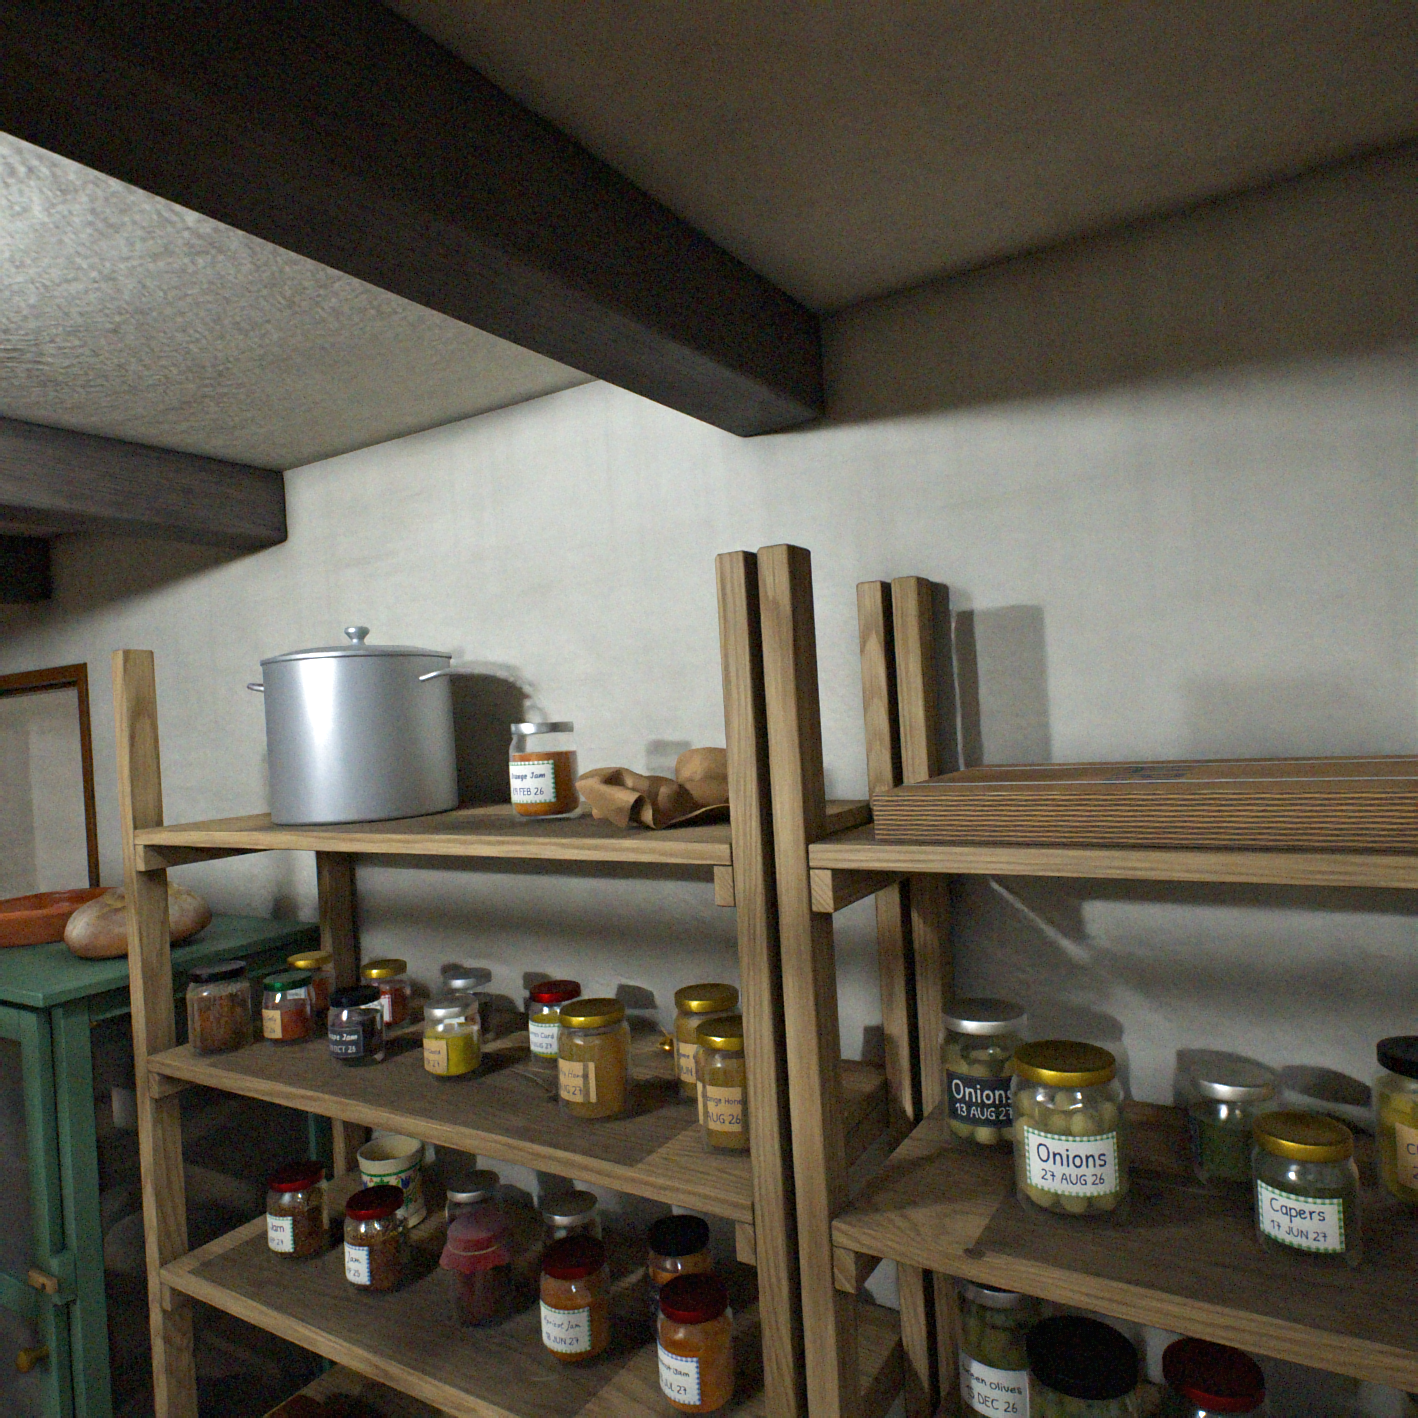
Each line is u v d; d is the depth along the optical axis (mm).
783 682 790
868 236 957
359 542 1578
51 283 952
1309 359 893
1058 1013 1027
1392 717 869
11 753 2864
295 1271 1276
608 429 1310
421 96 631
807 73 705
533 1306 1168
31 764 2907
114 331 1071
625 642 1306
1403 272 855
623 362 923
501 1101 1076
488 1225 1152
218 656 1788
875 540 1117
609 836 915
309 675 1198
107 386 1232
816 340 1128
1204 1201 779
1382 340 864
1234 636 931
